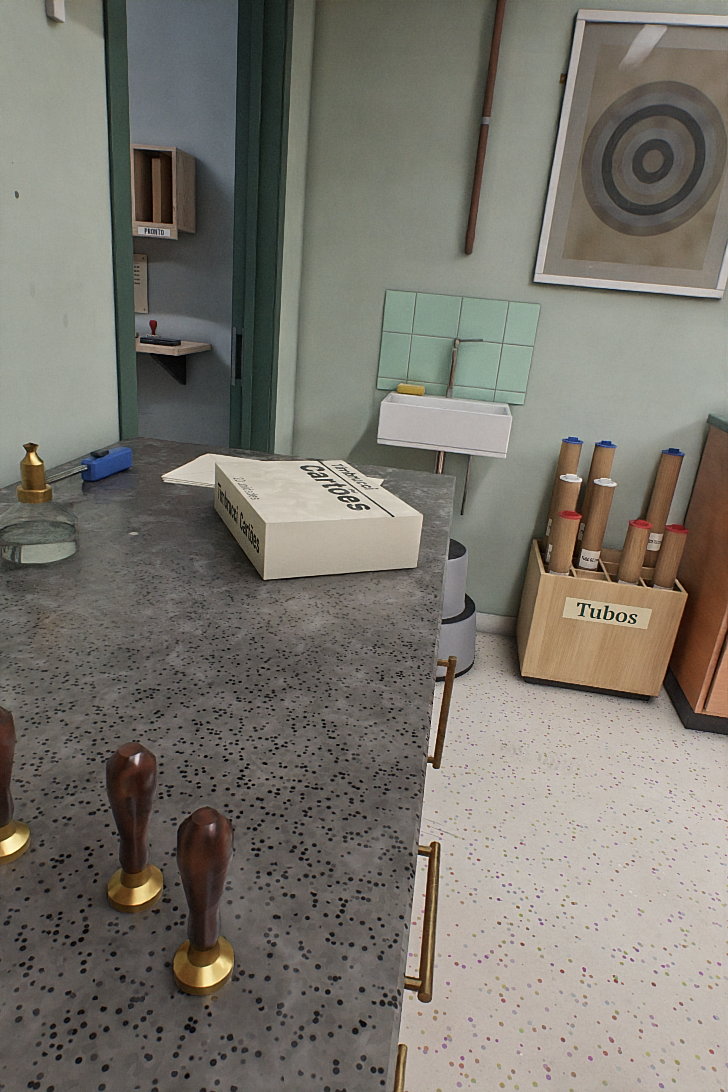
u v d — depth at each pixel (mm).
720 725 2092
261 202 1919
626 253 2104
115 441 1189
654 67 1936
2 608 572
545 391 2289
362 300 2281
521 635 2384
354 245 2227
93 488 900
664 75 1939
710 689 1998
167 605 604
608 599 2126
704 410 2233
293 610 617
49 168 910
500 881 1493
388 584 690
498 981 1273
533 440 2350
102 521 787
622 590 2109
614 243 2100
